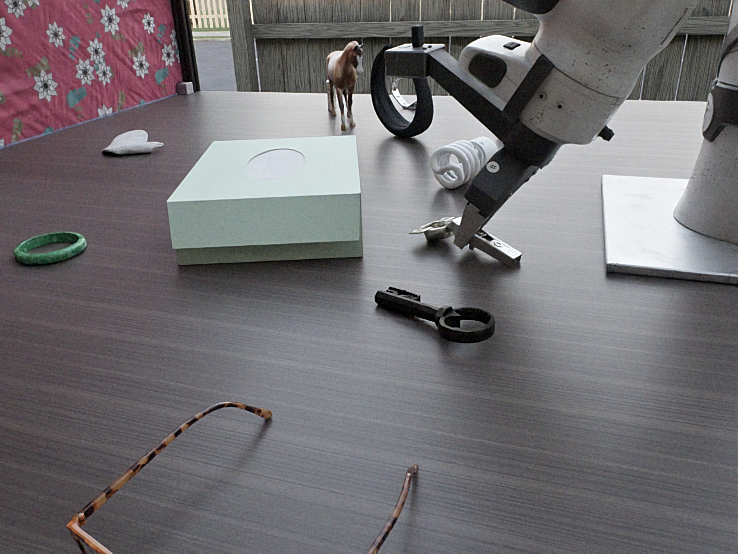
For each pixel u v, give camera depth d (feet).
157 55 4.810
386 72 1.845
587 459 1.150
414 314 1.626
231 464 1.170
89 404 1.353
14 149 3.545
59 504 1.094
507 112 1.592
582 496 1.070
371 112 4.165
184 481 1.134
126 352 1.540
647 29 1.400
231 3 10.502
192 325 1.651
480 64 1.645
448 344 1.523
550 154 1.722
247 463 1.171
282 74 11.241
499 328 1.584
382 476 1.129
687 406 1.278
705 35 9.068
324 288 1.821
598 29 1.428
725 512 1.028
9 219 2.464
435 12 10.023
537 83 1.535
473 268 1.911
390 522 0.916
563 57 1.498
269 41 11.047
